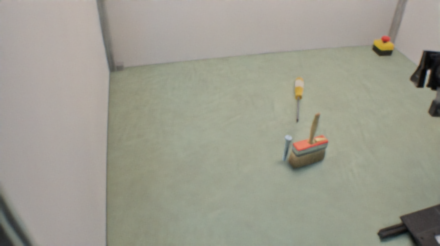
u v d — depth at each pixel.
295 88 1.234
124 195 0.866
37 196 0.379
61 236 0.443
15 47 0.366
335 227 0.805
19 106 0.362
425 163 0.981
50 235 0.400
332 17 1.459
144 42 1.325
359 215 0.833
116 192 0.872
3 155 0.304
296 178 0.928
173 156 0.982
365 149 1.025
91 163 0.738
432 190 0.897
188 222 0.809
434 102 0.815
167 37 1.336
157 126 1.085
